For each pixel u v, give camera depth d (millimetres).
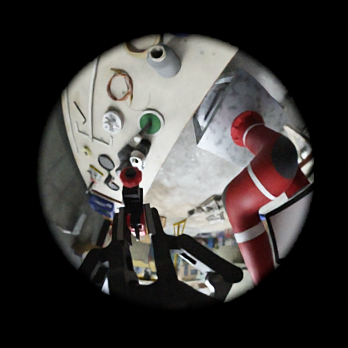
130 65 155
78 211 643
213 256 52
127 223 75
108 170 461
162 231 75
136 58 142
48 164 254
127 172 64
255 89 259
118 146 359
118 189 600
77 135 317
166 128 295
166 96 222
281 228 150
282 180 143
